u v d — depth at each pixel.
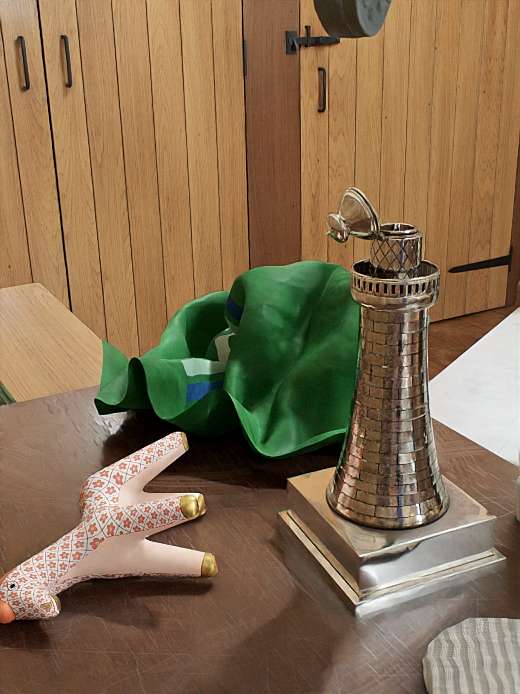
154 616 0.365
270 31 2.631
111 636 0.353
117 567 0.377
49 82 2.359
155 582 0.387
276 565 0.397
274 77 2.685
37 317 1.069
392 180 3.031
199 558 0.381
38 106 2.365
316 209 2.913
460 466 0.482
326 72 2.770
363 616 0.362
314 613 0.364
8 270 2.465
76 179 2.479
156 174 2.594
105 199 2.540
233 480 0.473
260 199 2.796
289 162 2.806
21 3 2.263
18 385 0.863
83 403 0.576
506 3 3.035
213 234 2.751
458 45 2.990
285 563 0.399
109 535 0.373
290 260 2.926
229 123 2.659
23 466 0.494
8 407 0.573
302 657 0.339
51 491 0.466
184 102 2.570
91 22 2.365
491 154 3.218
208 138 2.640
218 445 0.513
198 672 0.332
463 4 2.947
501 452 0.638
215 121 2.641
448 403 0.723
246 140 2.708
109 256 2.602
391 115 2.944
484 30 3.025
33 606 0.349
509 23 3.069
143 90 2.495
